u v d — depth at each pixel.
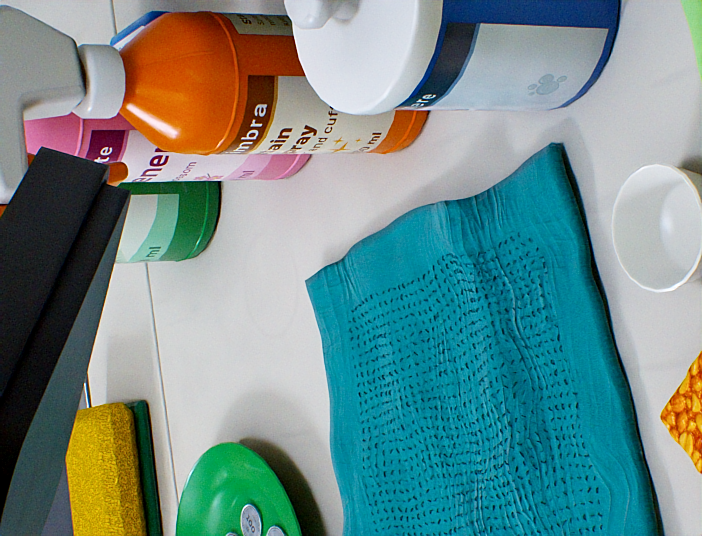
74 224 0.117
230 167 0.893
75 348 0.117
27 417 0.099
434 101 0.699
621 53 0.714
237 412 0.994
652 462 0.710
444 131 0.817
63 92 0.736
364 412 0.876
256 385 0.974
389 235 0.849
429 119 0.827
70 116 0.826
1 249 0.112
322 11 0.672
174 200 0.979
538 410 0.759
